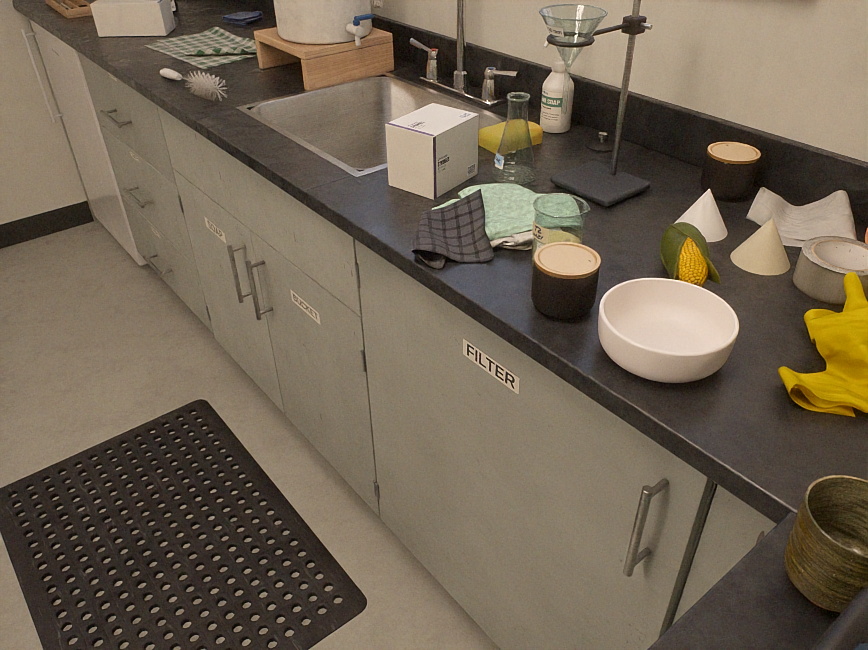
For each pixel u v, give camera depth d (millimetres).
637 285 873
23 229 2920
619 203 1167
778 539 627
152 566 1646
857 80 1044
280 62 1830
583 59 1421
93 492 1844
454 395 1138
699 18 1198
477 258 1024
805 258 931
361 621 1540
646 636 970
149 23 2075
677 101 1291
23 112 2729
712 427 741
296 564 1645
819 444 720
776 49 1118
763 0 1105
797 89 1116
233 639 1497
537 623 1213
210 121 1504
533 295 901
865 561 507
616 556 954
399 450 1398
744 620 564
